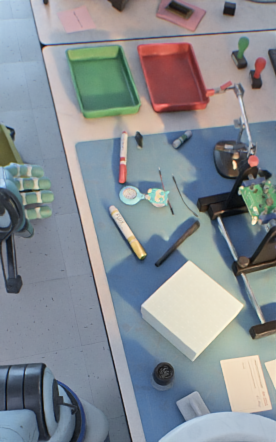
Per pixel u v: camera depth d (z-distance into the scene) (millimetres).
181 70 1020
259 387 778
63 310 1669
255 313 828
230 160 920
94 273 821
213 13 1104
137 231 860
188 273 785
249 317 824
